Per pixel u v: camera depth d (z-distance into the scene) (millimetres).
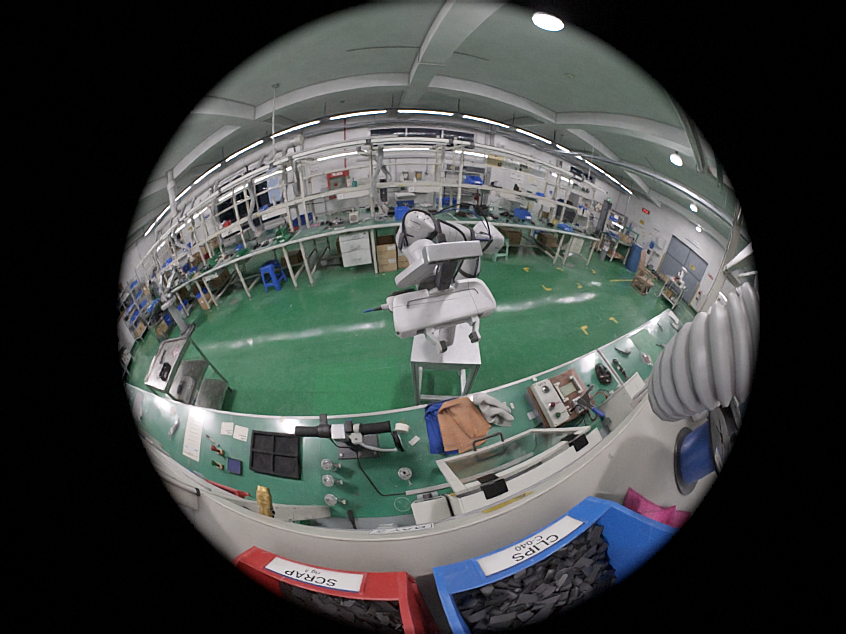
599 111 1186
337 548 73
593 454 152
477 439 552
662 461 95
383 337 2012
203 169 1330
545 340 2079
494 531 101
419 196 4850
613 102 722
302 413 1291
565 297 2790
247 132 1473
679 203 2247
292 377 1529
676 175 1148
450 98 2521
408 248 425
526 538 75
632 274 4363
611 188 5913
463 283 388
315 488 406
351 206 4943
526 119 2879
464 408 679
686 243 3187
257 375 1451
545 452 322
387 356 1838
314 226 2513
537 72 912
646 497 69
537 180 5526
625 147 1879
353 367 1710
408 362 1804
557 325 2279
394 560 75
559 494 120
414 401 1517
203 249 3128
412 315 346
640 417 165
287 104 1129
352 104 2385
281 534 61
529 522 103
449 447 568
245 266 3388
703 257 2386
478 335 362
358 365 1732
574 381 711
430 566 72
